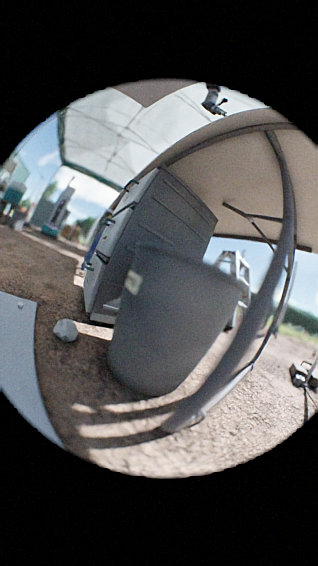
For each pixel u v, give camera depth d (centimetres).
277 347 104.1
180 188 40.6
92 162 232.0
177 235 45.5
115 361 20.9
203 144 25.6
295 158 12.0
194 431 11.7
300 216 31.0
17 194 68.8
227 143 22.9
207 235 54.8
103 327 38.2
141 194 35.1
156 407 16.7
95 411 10.7
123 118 98.2
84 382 15.4
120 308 23.0
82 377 16.3
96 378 18.0
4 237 42.4
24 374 7.0
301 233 38.4
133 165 262.2
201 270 16.6
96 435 6.2
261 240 65.9
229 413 16.8
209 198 58.6
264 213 46.2
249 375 37.1
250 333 8.9
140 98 11.2
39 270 46.6
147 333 18.1
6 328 10.1
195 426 13.0
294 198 26.3
